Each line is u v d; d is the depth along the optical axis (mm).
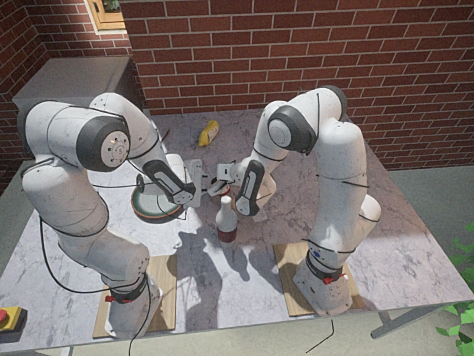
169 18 1333
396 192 1235
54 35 2478
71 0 2283
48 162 462
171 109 1732
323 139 569
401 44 1519
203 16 1337
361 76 1653
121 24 2507
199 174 1051
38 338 852
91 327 871
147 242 1079
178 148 1472
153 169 664
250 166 785
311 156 1411
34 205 470
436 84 1737
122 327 819
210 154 1434
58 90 1713
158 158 662
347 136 543
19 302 928
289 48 1489
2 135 2315
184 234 1102
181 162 857
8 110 2138
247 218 1151
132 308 816
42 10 2323
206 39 1421
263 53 1500
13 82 2112
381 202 1197
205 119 1654
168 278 968
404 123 1971
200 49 1458
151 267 997
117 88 1757
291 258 1012
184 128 1595
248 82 1627
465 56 1604
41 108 465
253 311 896
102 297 926
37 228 1133
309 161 1385
